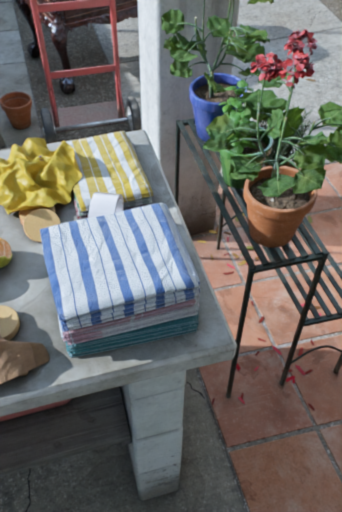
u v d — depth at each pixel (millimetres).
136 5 2798
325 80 2947
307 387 1703
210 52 1608
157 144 1809
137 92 2901
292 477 1520
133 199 1065
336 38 3250
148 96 1794
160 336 865
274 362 1762
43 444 1189
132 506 1470
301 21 3407
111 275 810
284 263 1233
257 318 1882
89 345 843
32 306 923
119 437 1197
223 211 1348
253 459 1551
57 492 1497
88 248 850
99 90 2915
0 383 799
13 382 825
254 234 1252
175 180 1788
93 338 824
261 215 1163
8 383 824
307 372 1736
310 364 1758
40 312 914
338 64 3053
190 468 1534
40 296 937
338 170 2433
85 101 2843
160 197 1114
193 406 1658
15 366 804
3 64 3095
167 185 1145
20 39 3287
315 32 3313
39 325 895
